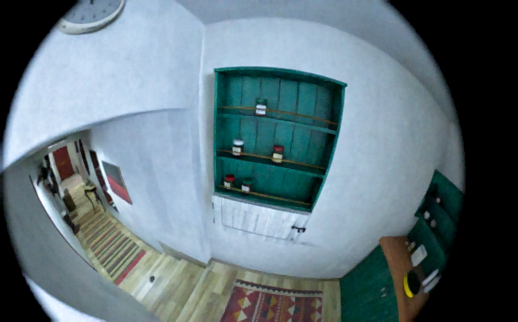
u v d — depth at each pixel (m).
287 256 1.039
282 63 0.477
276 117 0.607
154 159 0.889
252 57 0.504
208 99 0.679
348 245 0.778
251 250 1.141
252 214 0.759
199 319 0.761
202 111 0.722
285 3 0.207
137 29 0.179
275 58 0.474
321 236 0.828
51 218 0.523
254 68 0.442
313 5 0.158
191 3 0.231
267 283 1.183
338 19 0.171
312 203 0.646
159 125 0.744
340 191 0.648
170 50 0.363
